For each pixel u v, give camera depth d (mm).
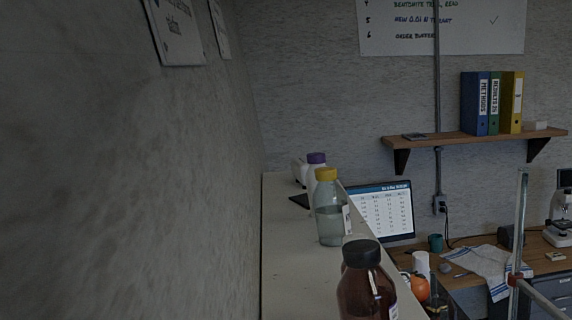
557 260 2410
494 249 2543
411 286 1651
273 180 1297
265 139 2137
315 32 1996
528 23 2285
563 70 2469
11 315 108
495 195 2706
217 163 502
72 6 182
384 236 2372
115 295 169
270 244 835
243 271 542
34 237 124
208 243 363
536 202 2830
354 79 2140
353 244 448
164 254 240
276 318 591
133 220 203
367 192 2246
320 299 637
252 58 1964
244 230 638
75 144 160
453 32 2182
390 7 2042
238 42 1629
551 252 2512
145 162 238
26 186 125
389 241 2395
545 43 2364
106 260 167
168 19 352
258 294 656
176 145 318
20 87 132
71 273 140
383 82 2190
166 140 292
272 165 2203
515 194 2750
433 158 2463
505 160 2616
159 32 310
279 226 927
